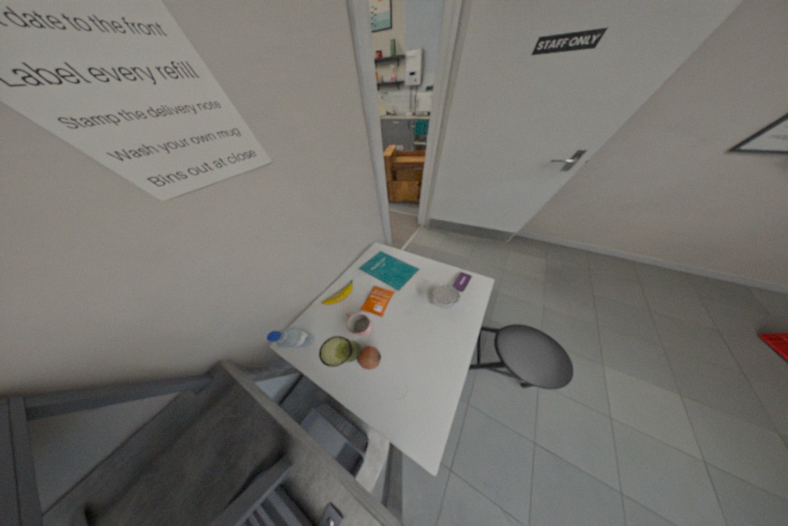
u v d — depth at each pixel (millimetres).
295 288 633
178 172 275
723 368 990
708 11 581
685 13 596
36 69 170
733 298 1257
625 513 699
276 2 282
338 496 311
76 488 339
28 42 163
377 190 784
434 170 1466
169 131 251
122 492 332
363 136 574
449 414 475
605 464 786
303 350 616
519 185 1271
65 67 180
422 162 1914
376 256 905
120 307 291
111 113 210
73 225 224
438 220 1888
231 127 302
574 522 693
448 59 909
